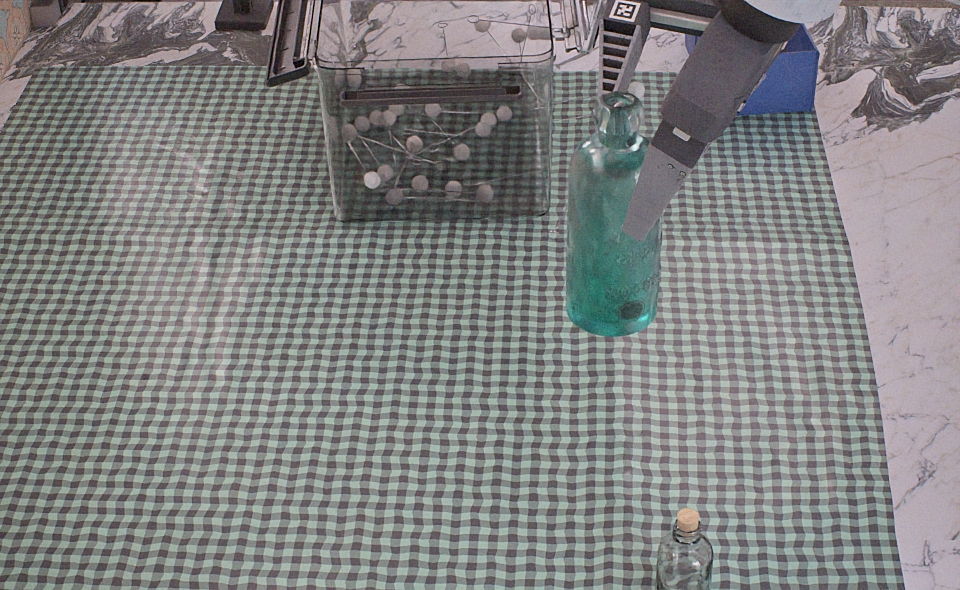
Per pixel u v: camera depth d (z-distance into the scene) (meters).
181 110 1.743
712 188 1.603
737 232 1.539
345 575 1.218
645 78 1.770
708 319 1.444
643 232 1.033
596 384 1.378
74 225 1.578
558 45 1.833
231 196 1.613
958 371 1.382
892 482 1.281
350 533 1.252
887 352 1.404
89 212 1.598
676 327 1.436
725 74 0.909
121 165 1.663
